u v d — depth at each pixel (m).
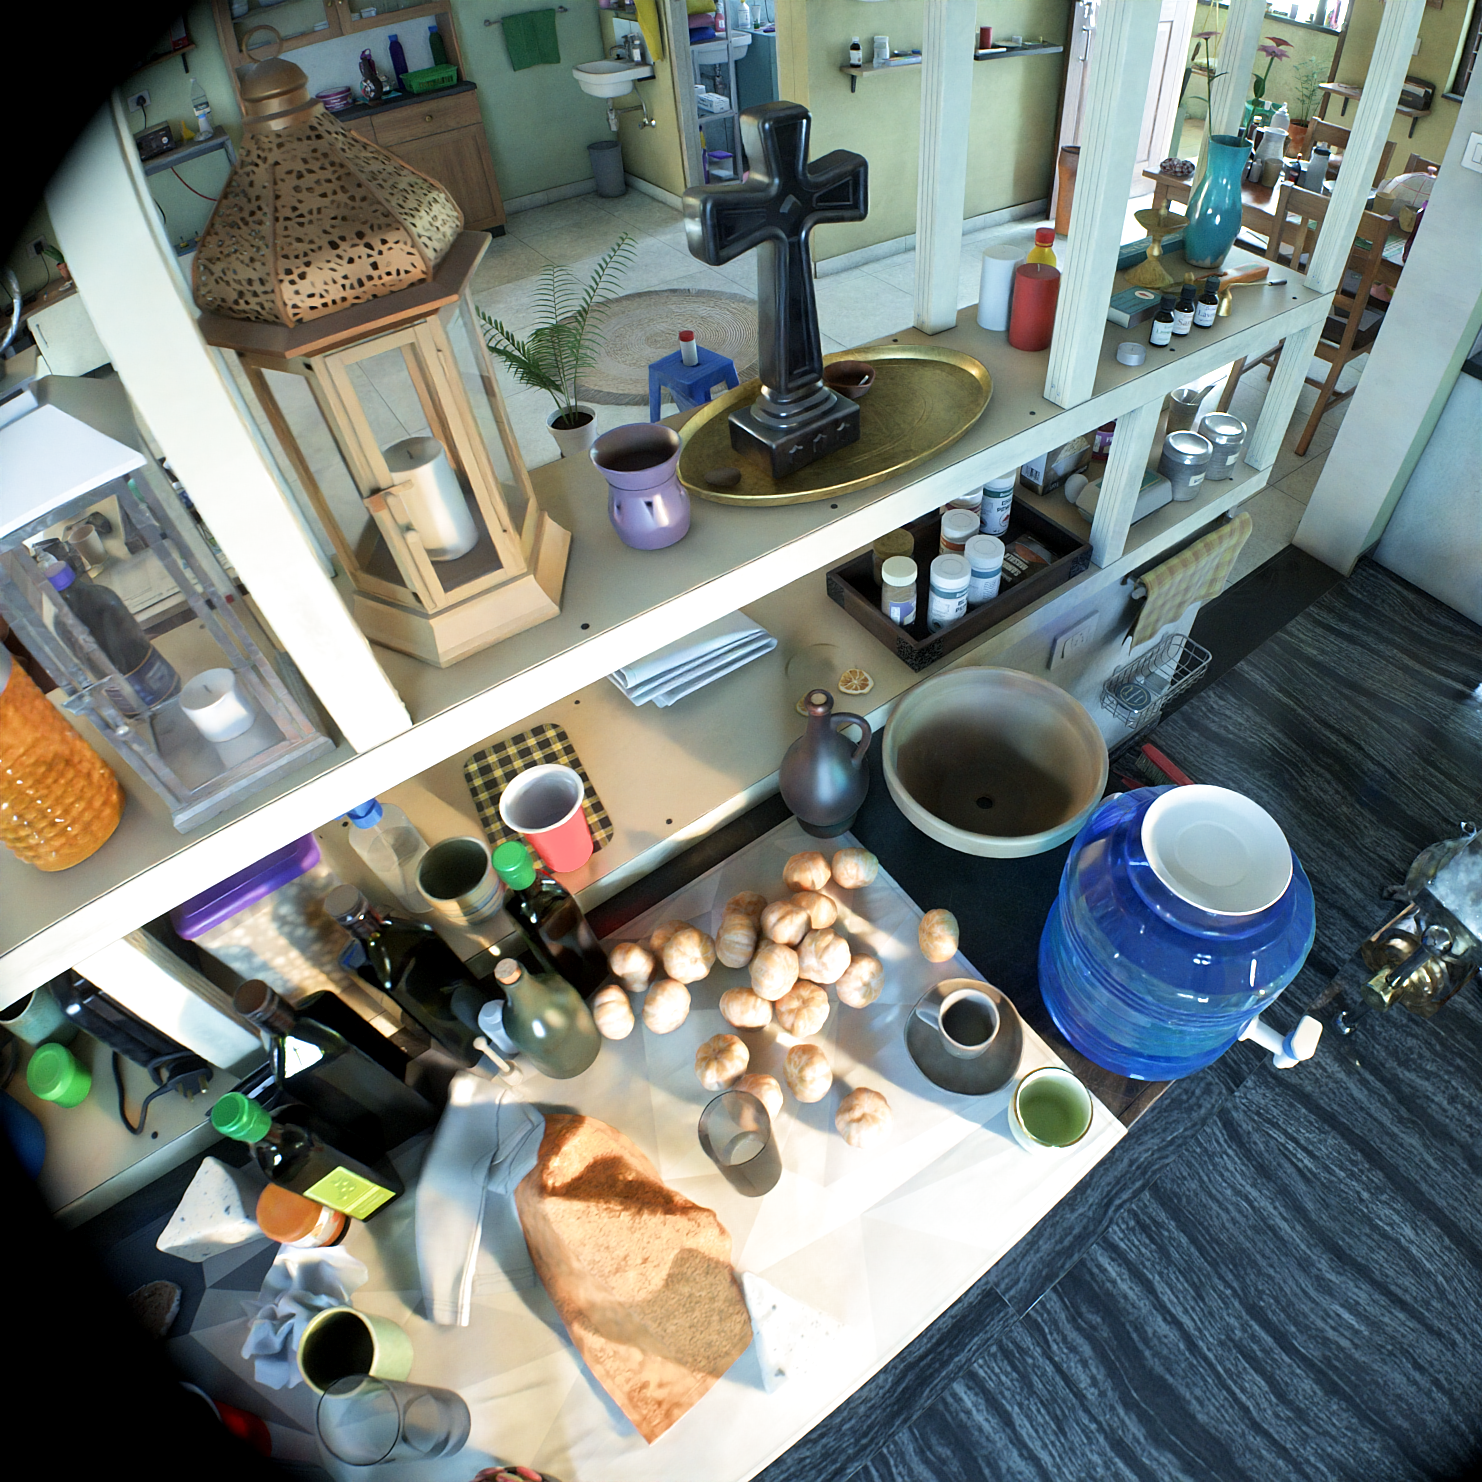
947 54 0.933
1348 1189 1.536
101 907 0.601
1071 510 1.516
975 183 4.540
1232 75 1.268
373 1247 0.780
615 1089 0.899
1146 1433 1.281
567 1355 0.729
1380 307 3.175
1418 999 1.542
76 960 0.607
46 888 0.596
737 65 5.309
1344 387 3.617
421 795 1.094
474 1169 0.824
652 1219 0.767
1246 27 1.210
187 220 3.904
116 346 0.418
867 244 4.343
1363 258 2.816
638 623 0.815
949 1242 0.805
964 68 0.960
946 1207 0.826
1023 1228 0.813
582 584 0.838
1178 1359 1.357
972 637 1.291
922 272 1.146
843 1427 1.294
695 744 1.155
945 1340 1.386
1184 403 1.611
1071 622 1.551
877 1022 0.954
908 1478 1.244
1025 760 1.168
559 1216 0.757
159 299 0.420
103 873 0.608
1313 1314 1.393
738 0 5.056
